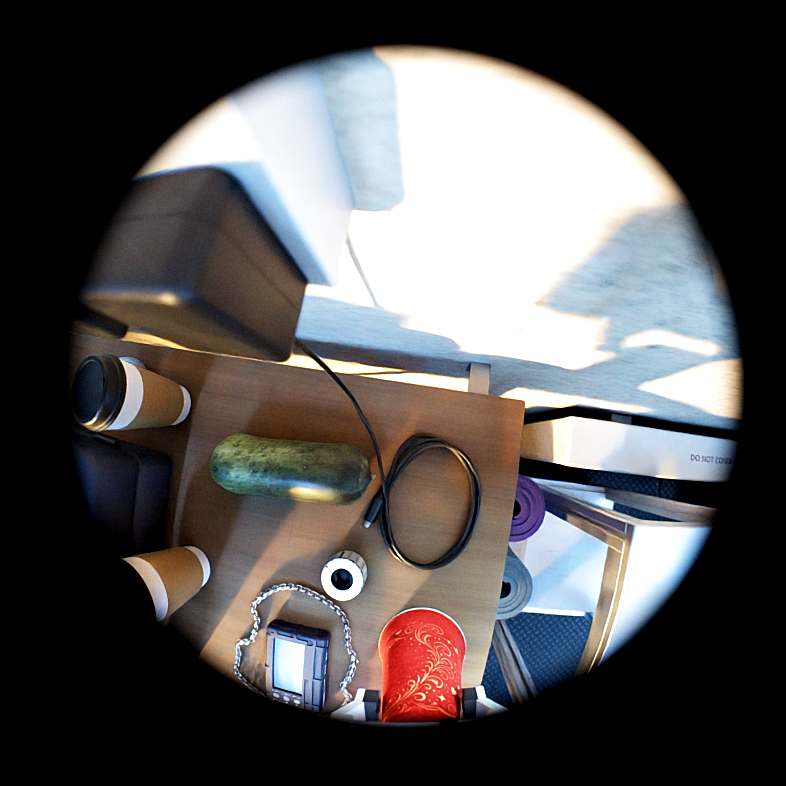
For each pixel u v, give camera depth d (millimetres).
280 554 270
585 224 111
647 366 247
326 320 277
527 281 160
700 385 264
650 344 203
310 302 240
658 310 158
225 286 67
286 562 268
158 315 66
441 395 287
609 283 145
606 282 145
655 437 433
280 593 263
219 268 64
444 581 257
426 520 268
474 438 278
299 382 299
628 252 119
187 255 56
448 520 266
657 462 426
